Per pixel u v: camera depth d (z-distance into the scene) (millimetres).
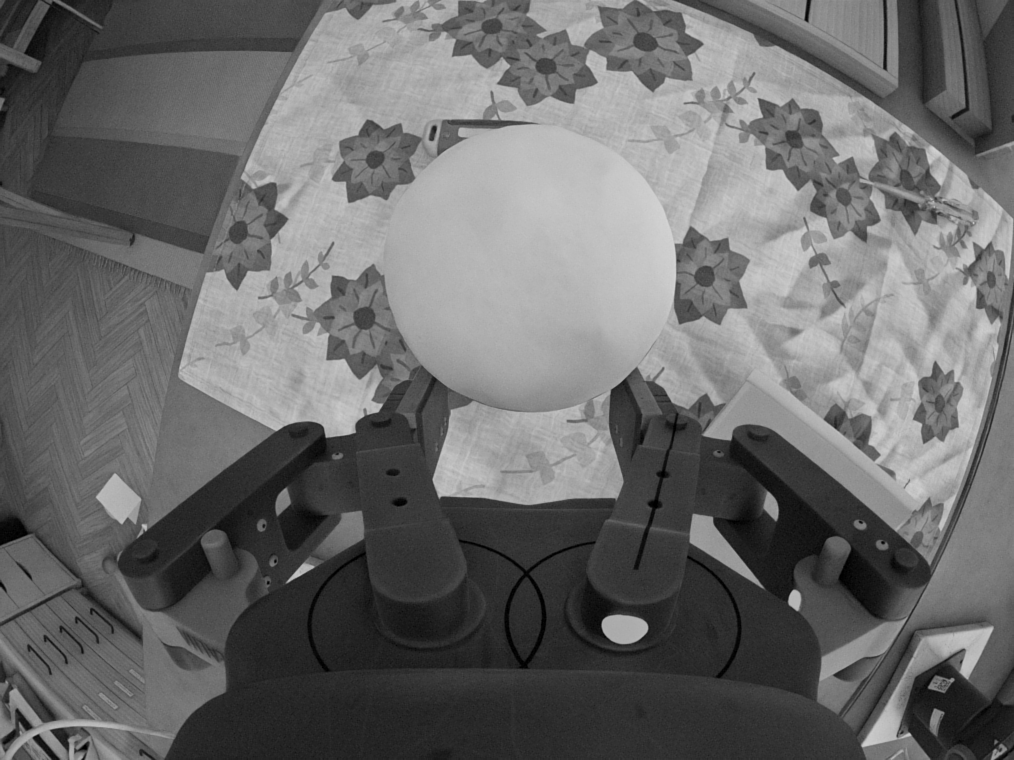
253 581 74
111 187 1192
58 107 1223
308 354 354
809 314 314
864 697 325
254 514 86
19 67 1143
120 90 1172
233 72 1122
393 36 331
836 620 59
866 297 307
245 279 357
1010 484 294
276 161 348
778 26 284
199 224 1159
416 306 99
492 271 92
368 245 344
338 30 335
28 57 1137
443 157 99
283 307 354
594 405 336
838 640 55
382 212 341
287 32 1097
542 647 56
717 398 326
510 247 91
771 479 88
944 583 310
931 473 307
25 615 986
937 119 282
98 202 1201
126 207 1187
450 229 93
